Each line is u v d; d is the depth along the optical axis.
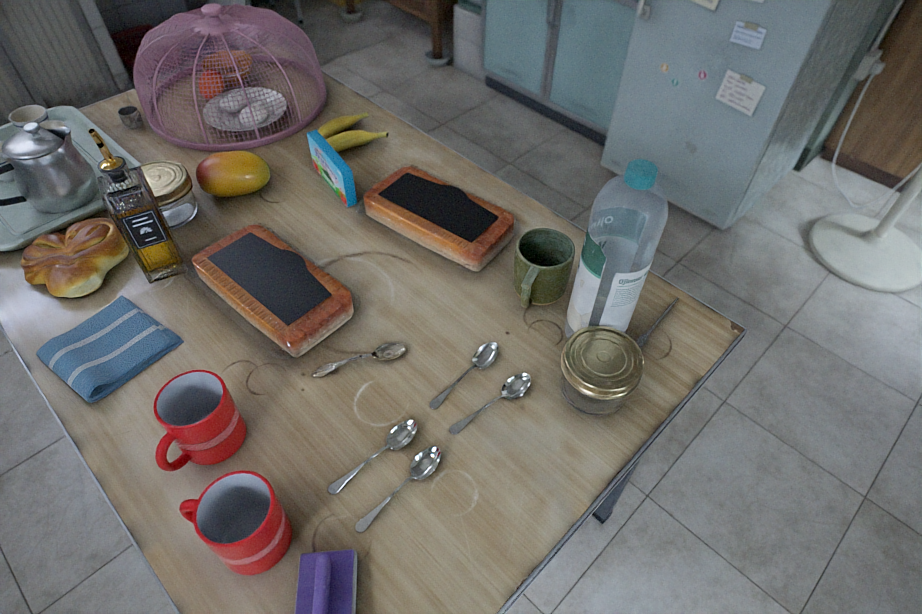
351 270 0.947
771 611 1.317
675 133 1.992
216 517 0.638
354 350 0.842
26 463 1.506
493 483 0.715
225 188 1.019
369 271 0.946
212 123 1.182
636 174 0.636
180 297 0.900
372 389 0.800
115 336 0.842
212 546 0.571
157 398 0.675
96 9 2.303
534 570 0.651
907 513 1.473
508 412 0.781
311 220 1.024
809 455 1.572
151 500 0.692
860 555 1.402
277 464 0.725
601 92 2.300
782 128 1.850
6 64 2.192
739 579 1.360
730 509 1.469
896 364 1.777
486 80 2.784
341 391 0.796
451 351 0.845
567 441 0.755
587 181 2.337
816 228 2.139
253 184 1.034
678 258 2.059
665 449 1.574
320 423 0.764
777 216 2.222
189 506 0.608
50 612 1.282
